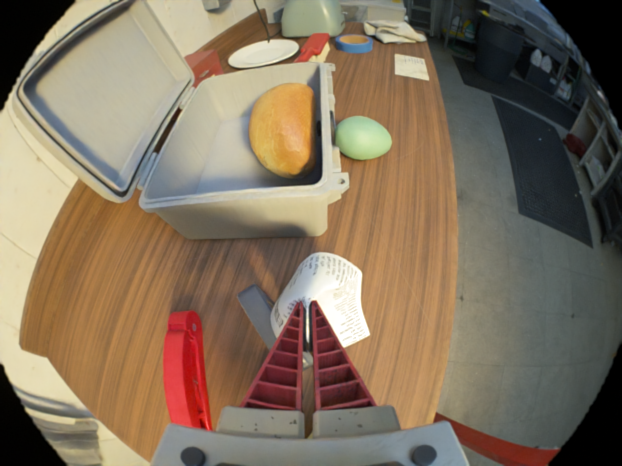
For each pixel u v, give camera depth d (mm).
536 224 1156
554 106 1762
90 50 150
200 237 294
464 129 1562
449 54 2240
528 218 1182
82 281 294
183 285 277
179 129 281
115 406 207
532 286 1000
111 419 197
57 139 130
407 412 192
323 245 283
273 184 322
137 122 251
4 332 141
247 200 209
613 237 829
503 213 1219
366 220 292
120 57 201
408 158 330
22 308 205
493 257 1112
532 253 1081
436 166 320
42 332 234
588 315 813
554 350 807
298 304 140
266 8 701
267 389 81
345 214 298
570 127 1583
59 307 276
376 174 321
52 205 268
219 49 547
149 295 275
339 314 210
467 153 1448
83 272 302
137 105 247
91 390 214
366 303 249
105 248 317
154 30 229
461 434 403
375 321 239
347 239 283
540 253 1071
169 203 217
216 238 295
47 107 120
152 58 257
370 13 973
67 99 143
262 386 81
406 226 283
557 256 1040
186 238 306
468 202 1277
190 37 453
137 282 284
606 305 772
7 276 174
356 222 292
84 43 136
